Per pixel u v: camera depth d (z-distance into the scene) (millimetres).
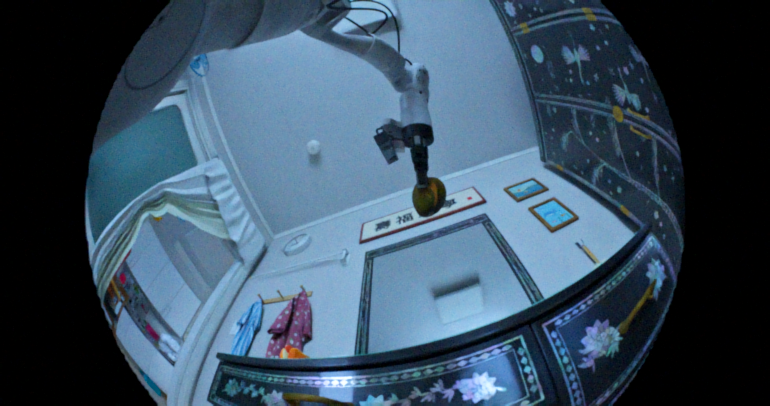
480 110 1592
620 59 263
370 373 253
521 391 155
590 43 400
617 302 159
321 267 1357
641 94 242
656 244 148
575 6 295
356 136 1695
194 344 795
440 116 1626
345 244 1502
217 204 1390
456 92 1540
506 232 1025
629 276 170
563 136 998
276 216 1983
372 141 1713
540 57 843
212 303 1118
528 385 156
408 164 1790
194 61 1089
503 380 179
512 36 968
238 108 1548
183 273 2415
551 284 665
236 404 211
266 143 1696
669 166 187
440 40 1360
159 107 876
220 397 220
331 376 261
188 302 2371
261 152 1727
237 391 241
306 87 1519
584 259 658
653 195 357
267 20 138
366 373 255
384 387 228
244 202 1798
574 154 949
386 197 1892
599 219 763
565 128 947
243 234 1556
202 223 1209
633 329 101
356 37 402
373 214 1745
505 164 1672
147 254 1831
